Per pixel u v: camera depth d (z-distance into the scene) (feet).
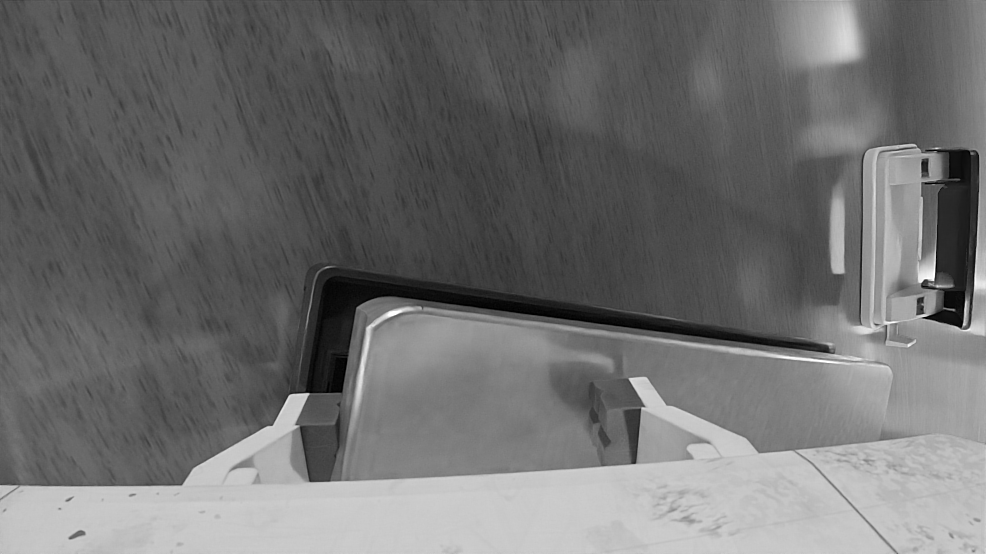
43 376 0.391
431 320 0.395
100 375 0.411
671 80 0.690
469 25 0.539
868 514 0.259
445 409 0.410
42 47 0.366
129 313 0.418
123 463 0.425
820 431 0.704
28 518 0.261
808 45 0.840
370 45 0.492
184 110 0.422
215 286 0.449
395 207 0.522
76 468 0.408
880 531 0.248
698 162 0.732
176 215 0.428
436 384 0.403
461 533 0.259
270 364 0.479
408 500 0.281
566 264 0.635
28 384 0.386
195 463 0.455
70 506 0.271
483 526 0.263
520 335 0.433
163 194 0.421
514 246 0.596
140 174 0.411
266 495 0.286
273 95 0.455
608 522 0.264
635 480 0.292
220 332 0.455
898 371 1.152
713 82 0.731
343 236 0.500
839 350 0.994
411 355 0.391
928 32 1.074
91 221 0.397
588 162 0.635
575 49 0.608
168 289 0.431
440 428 0.410
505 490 0.287
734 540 0.249
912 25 1.031
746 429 0.607
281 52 0.454
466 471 0.426
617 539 0.253
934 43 1.094
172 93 0.416
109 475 0.421
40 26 0.364
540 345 0.443
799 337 0.849
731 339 0.777
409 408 0.395
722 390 0.564
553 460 0.469
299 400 0.436
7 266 0.371
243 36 0.437
